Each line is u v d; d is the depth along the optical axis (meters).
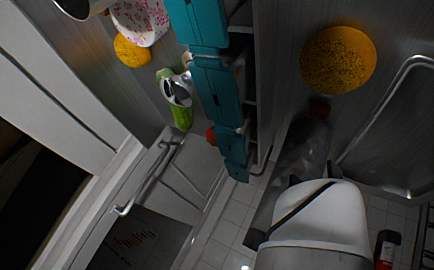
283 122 0.300
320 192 0.112
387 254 1.050
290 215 0.110
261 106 0.208
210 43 0.109
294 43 0.183
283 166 0.235
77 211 0.494
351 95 0.197
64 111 0.397
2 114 0.276
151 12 0.198
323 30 0.147
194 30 0.106
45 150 2.515
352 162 0.293
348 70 0.144
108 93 0.357
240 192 1.682
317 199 0.113
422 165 0.211
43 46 0.315
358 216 0.097
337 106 0.221
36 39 0.297
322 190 0.112
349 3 0.126
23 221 1.238
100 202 0.541
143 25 0.213
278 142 0.351
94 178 0.544
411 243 1.122
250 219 1.533
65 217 0.480
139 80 0.410
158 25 0.215
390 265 1.001
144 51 0.285
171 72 0.308
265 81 0.191
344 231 0.090
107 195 0.552
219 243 1.464
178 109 0.357
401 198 0.301
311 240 0.087
